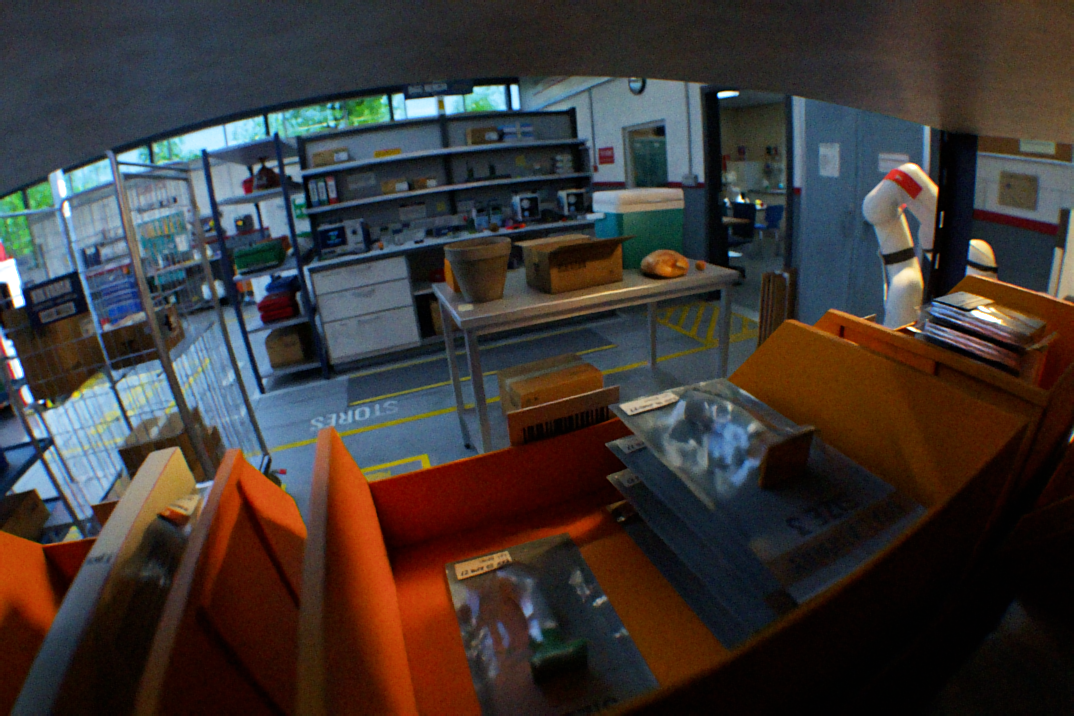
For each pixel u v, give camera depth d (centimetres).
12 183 14.1
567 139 393.7
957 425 15.7
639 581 24.1
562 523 29.3
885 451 19.9
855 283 236.7
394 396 311.1
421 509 27.9
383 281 344.4
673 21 13.7
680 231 202.6
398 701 14.5
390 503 27.1
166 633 8.9
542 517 30.1
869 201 80.3
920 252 190.3
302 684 8.0
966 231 38.0
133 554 13.7
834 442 23.3
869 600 10.0
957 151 36.1
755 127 791.1
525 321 164.0
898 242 87.3
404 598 24.4
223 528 14.7
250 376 377.6
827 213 243.8
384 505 27.0
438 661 20.4
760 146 795.2
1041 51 8.5
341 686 9.0
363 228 346.1
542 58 18.7
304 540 24.8
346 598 12.6
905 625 14.1
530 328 404.7
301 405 311.6
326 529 12.9
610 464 31.6
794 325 24.9
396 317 357.3
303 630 9.4
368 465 235.1
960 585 18.4
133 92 11.0
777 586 16.5
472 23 13.1
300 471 233.3
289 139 686.3
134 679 10.8
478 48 16.2
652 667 18.9
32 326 101.6
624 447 27.5
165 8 6.9
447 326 216.4
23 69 6.1
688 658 19.0
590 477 31.4
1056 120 17.1
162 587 14.9
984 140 161.9
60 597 19.9
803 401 25.3
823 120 224.5
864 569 9.1
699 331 370.2
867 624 11.0
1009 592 13.0
